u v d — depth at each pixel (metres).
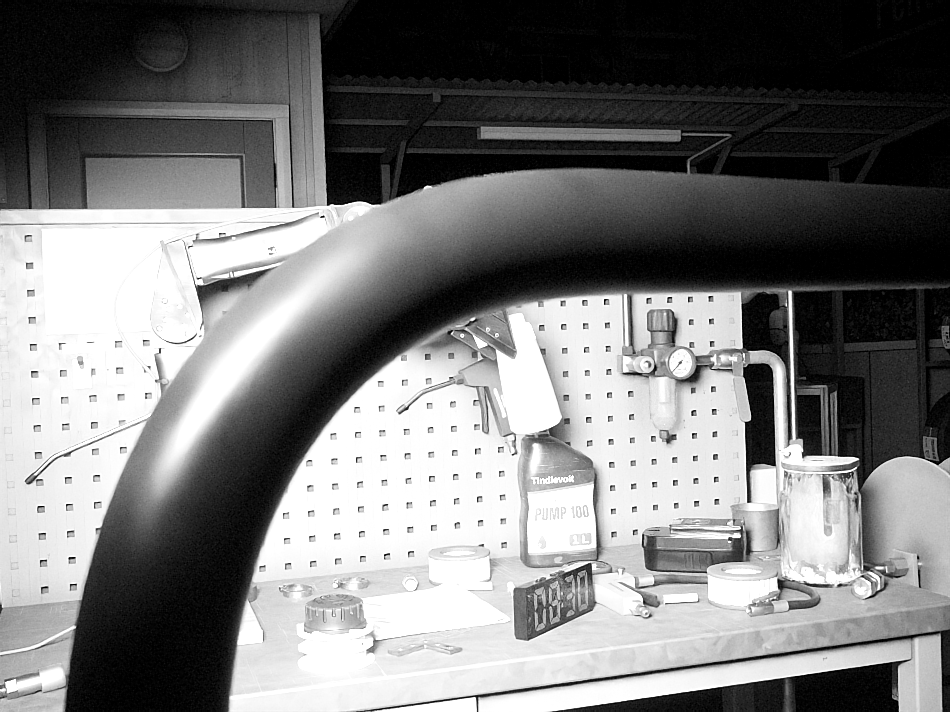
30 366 1.588
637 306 1.862
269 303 0.210
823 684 3.735
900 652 1.442
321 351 0.208
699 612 1.427
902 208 0.305
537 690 1.297
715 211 0.265
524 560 1.715
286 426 0.205
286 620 1.460
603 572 1.553
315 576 1.710
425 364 1.758
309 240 1.416
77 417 1.608
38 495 1.594
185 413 0.201
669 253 0.258
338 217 1.423
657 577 1.548
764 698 2.056
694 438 1.919
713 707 3.554
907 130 6.768
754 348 7.404
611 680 1.324
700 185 0.267
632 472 1.865
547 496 1.701
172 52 3.999
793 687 1.890
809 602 1.424
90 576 0.199
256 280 1.679
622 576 1.523
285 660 1.285
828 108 6.437
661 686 1.343
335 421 1.717
